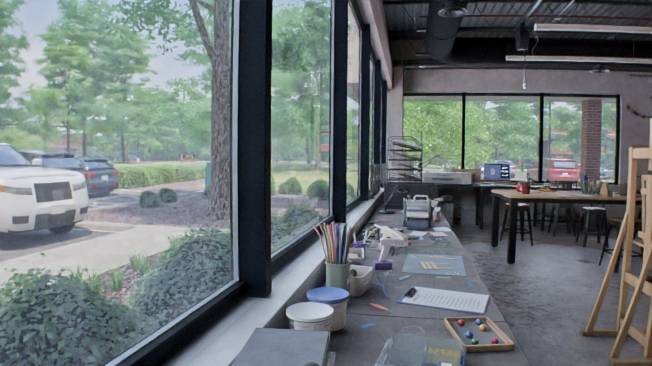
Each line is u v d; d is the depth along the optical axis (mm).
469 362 1066
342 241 1518
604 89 8074
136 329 2124
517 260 5533
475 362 1065
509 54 6538
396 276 1908
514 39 6542
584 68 8138
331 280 1497
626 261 2882
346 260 1509
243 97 1277
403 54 8910
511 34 8190
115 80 38479
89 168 13836
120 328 1954
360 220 3341
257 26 1255
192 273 3032
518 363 1048
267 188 1305
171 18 10048
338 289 1326
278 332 870
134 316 2211
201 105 22980
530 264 5301
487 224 8588
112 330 1885
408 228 3196
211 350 926
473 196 8706
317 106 32376
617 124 8130
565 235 7383
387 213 4145
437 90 8736
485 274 4861
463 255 2330
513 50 6505
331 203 2907
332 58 2845
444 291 1667
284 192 16019
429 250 2466
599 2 6055
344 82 2842
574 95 8300
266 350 783
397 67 8553
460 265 2096
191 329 970
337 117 2866
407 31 8236
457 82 8647
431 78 8744
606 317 3363
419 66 8794
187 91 25963
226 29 8591
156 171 18691
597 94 8205
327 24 33541
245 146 1285
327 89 38445
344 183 2884
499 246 6476
